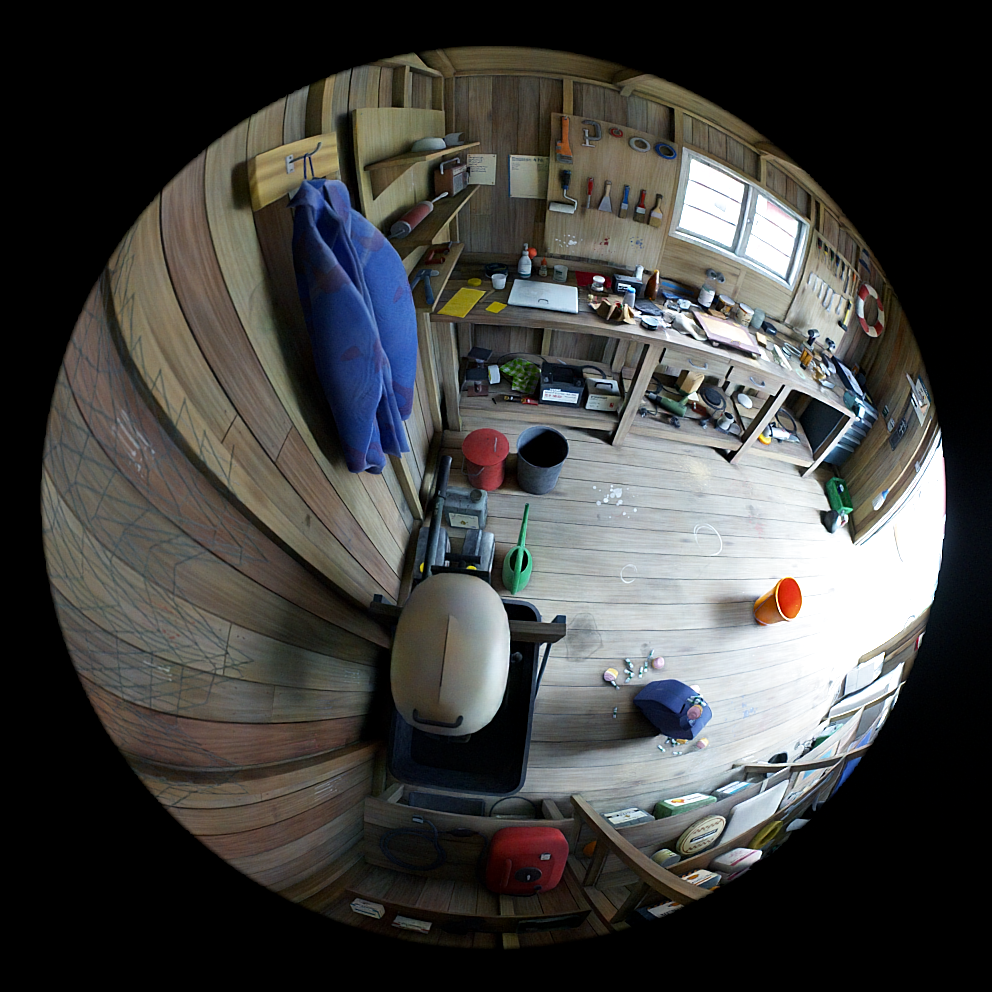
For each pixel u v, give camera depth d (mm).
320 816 682
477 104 825
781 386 1510
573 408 2073
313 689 848
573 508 2005
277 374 628
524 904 524
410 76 390
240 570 565
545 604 1744
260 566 635
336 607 1018
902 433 991
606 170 1128
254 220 376
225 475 422
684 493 2055
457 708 603
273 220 429
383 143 576
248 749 478
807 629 1552
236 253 377
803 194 527
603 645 1634
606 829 760
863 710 634
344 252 510
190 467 417
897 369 876
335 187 418
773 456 2029
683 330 1482
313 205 377
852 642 1401
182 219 182
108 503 230
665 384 2215
